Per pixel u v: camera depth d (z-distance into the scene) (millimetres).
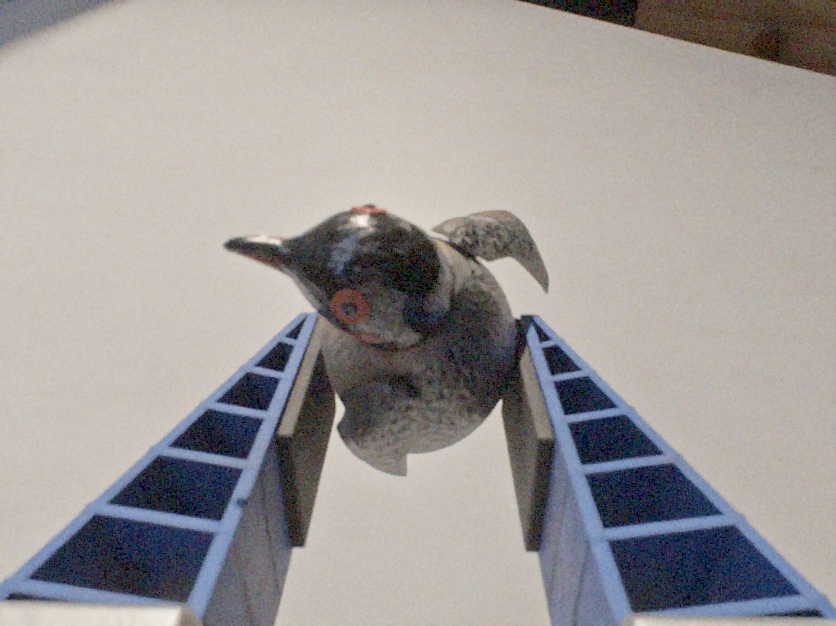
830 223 349
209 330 311
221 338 307
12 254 366
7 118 498
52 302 333
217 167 428
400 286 61
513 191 388
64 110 504
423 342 67
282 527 77
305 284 62
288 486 77
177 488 70
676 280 321
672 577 61
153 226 380
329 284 60
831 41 721
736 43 793
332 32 604
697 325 297
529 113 463
